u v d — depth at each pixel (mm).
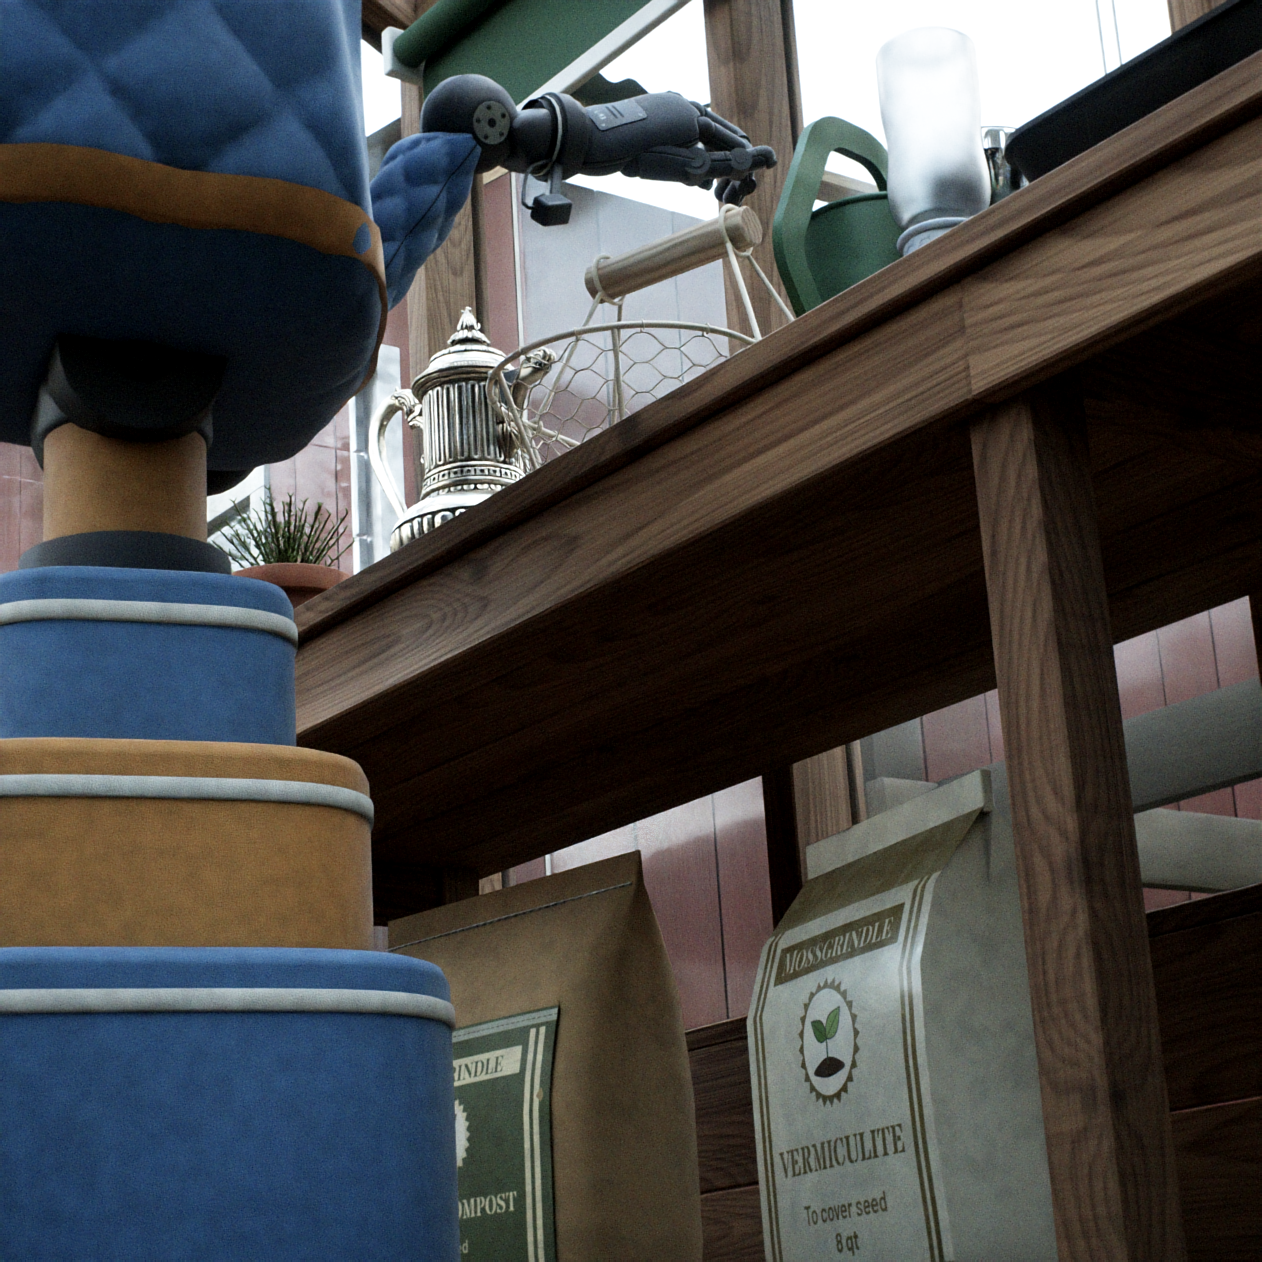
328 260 1491
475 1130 1900
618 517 1592
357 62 1554
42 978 1305
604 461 1592
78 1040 1301
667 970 1921
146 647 1455
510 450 2018
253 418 1643
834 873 1714
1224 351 1454
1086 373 1376
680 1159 1877
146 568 1502
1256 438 1451
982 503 1350
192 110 1450
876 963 1561
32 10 1440
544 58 2843
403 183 1820
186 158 1452
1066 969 1257
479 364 2023
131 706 1442
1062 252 1300
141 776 1391
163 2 1464
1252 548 1828
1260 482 1697
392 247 1810
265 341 1534
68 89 1436
